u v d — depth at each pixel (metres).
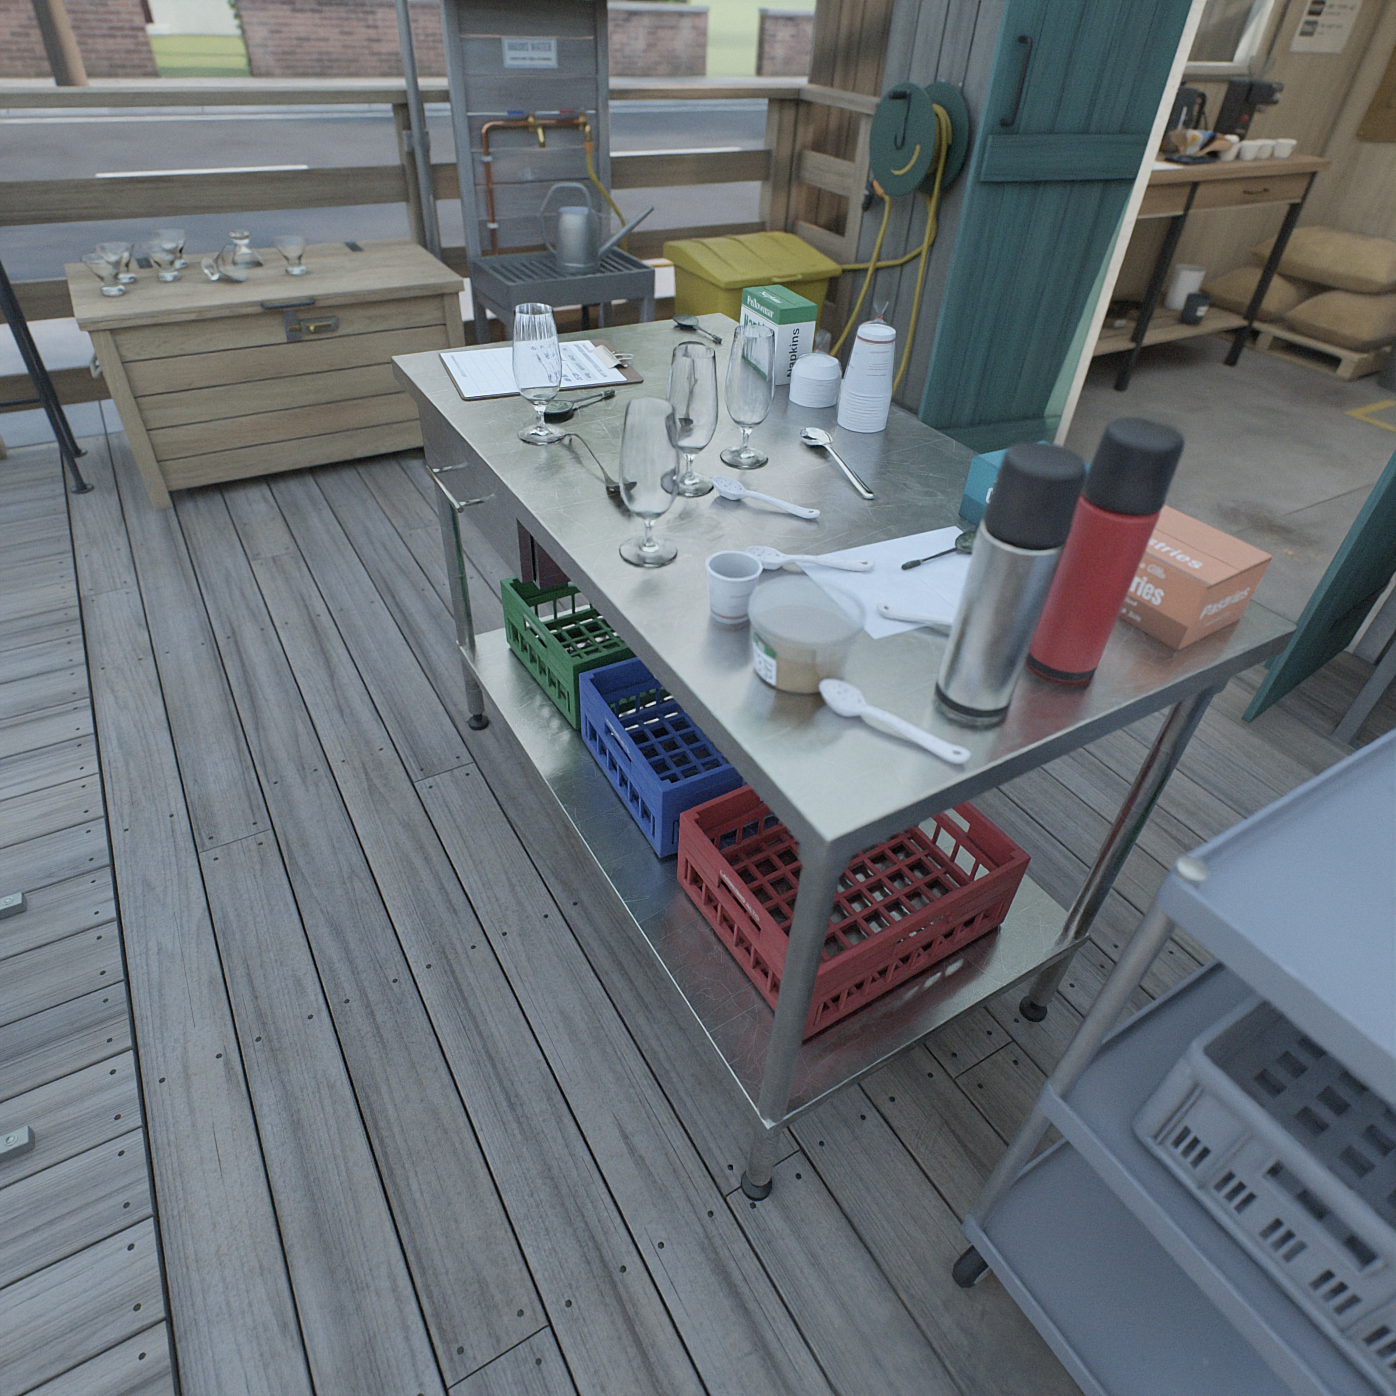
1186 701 1.137
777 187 3.966
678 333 1.776
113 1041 1.484
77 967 1.587
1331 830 0.811
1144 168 2.706
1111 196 2.673
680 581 1.065
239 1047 1.512
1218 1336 1.103
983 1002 1.360
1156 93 2.525
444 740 2.086
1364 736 2.260
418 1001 1.567
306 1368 1.160
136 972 1.584
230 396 2.781
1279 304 4.587
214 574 2.579
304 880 1.757
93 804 1.882
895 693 0.919
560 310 3.810
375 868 1.788
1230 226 4.794
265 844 1.822
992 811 1.994
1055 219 2.653
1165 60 2.476
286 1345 1.175
